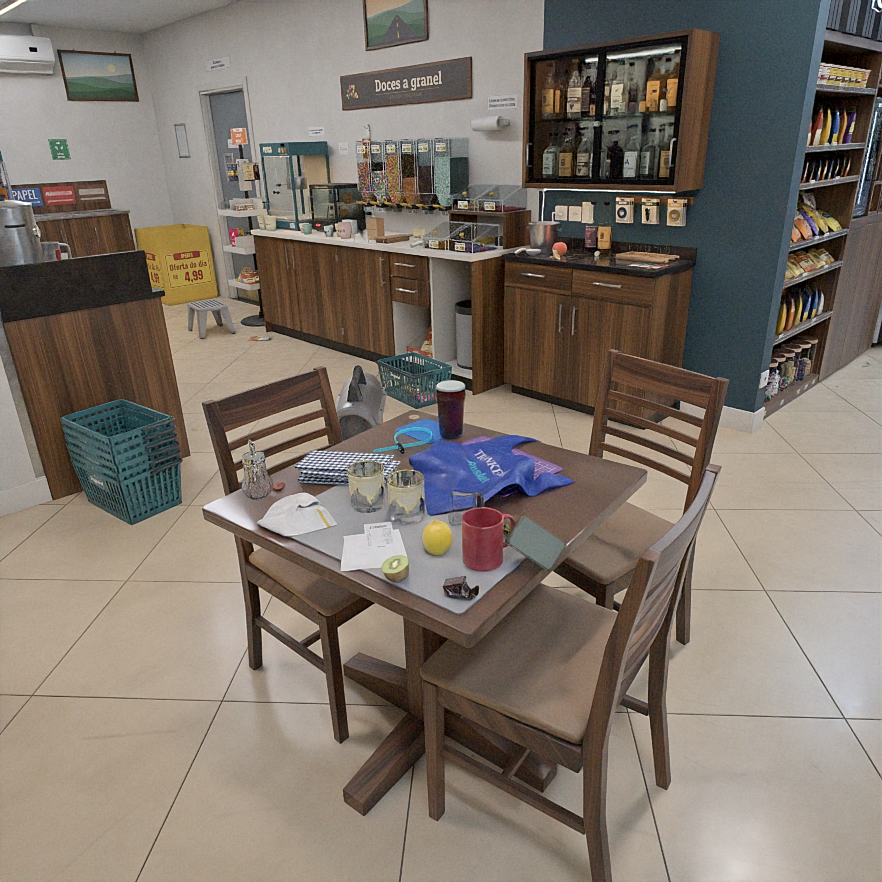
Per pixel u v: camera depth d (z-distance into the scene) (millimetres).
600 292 3725
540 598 1717
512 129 4327
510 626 1621
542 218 4210
